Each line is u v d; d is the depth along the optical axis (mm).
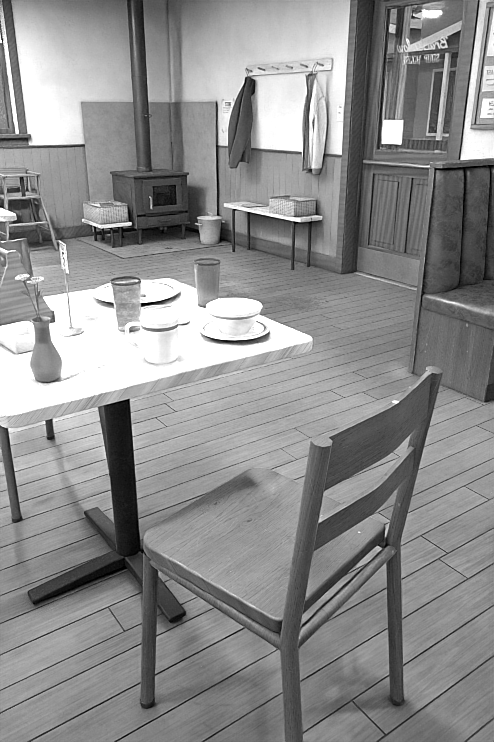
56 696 1491
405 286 4975
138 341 1544
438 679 1537
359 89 4847
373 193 5081
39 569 1902
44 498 2249
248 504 1411
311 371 3348
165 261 5792
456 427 2758
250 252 6165
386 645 1633
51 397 1242
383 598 1790
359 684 1522
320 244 5497
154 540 1293
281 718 1437
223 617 1722
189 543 1284
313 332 3939
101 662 1582
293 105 5405
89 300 1877
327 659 1591
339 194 5162
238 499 1430
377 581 1854
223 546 1275
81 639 1651
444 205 2969
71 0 6121
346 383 3201
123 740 1387
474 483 2343
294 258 5813
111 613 1739
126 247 6351
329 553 1256
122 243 6542
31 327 1542
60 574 1881
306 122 5076
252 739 1390
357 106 4887
